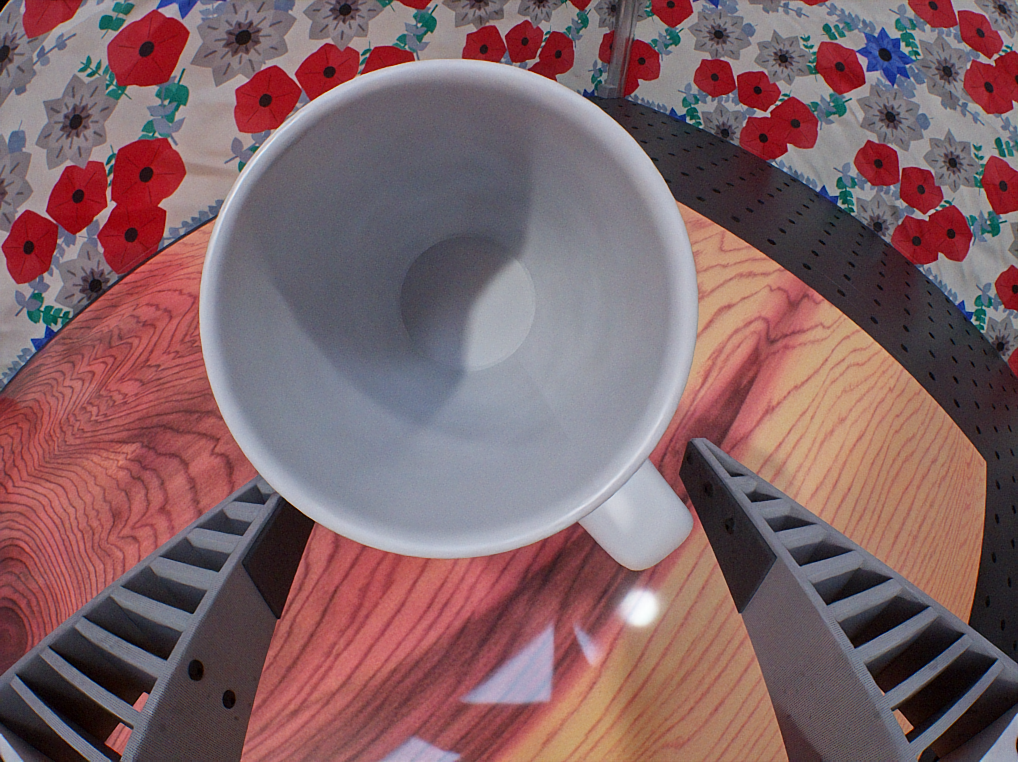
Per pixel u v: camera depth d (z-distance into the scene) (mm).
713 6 437
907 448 235
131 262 322
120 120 211
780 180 527
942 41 176
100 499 177
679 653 163
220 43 239
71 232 233
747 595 63
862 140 411
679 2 472
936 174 332
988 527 188
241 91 301
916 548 185
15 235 166
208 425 220
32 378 225
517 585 183
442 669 157
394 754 130
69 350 249
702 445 92
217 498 193
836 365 281
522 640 168
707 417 244
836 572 52
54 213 202
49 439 192
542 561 191
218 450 210
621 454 67
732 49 477
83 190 221
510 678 157
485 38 458
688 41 523
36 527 148
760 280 337
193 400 229
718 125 603
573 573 187
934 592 163
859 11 258
